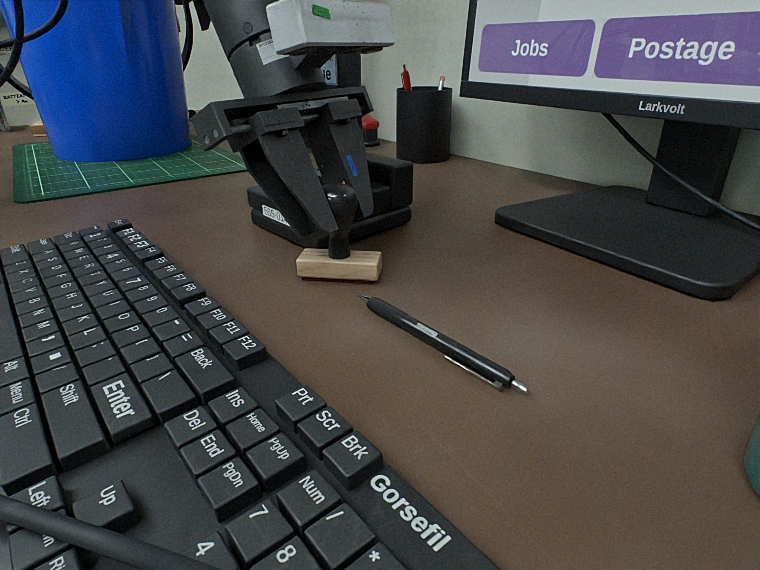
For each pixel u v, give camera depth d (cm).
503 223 46.9
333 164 36.2
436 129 70.7
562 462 21.0
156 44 73.3
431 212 52.0
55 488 17.8
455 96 75.5
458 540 16.1
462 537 16.2
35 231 48.2
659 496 19.4
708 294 33.3
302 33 26.4
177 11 155.4
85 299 30.8
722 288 33.0
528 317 32.1
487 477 20.4
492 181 63.1
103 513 16.8
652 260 36.6
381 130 92.0
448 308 33.3
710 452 21.4
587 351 28.5
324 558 15.0
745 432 22.5
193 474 18.1
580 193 52.7
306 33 26.5
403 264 39.9
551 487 19.9
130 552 14.6
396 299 34.5
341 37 28.7
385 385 25.9
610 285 36.1
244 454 19.2
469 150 76.4
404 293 35.3
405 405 24.5
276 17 26.9
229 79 139.0
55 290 32.0
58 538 15.5
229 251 42.9
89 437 20.0
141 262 36.0
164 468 19.4
